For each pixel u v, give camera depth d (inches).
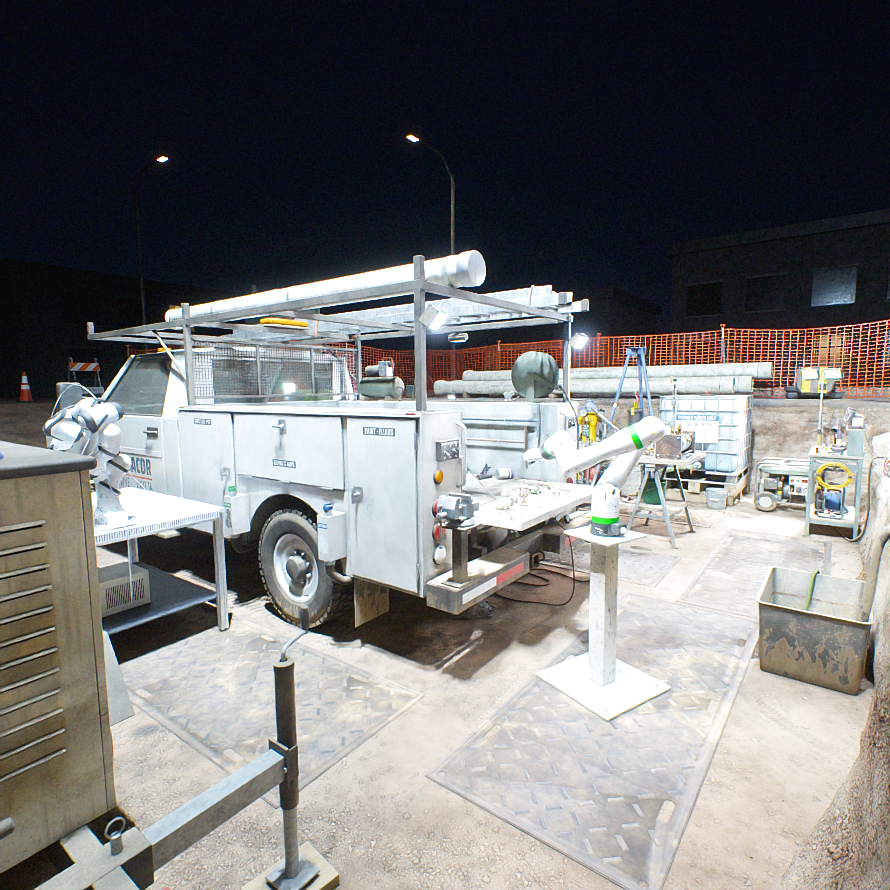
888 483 158.42
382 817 77.87
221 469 148.94
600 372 410.06
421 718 100.93
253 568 186.55
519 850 72.07
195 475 161.26
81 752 52.04
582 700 104.86
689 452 222.14
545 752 90.80
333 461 123.10
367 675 115.92
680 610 147.64
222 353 173.81
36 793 49.26
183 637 134.73
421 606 152.61
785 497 264.77
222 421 149.61
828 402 301.40
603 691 107.87
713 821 76.60
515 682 112.92
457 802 80.48
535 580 172.02
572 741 93.72
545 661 121.39
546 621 141.96
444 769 87.19
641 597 156.95
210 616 147.02
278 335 217.83
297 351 197.36
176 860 71.19
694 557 193.43
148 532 121.03
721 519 246.94
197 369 172.22
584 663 118.81
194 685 112.80
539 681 112.85
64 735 50.80
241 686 112.20
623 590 162.82
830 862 44.61
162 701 107.15
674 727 97.29
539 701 105.69
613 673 111.05
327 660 122.50
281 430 133.63
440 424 112.85
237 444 146.16
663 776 85.16
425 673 116.78
